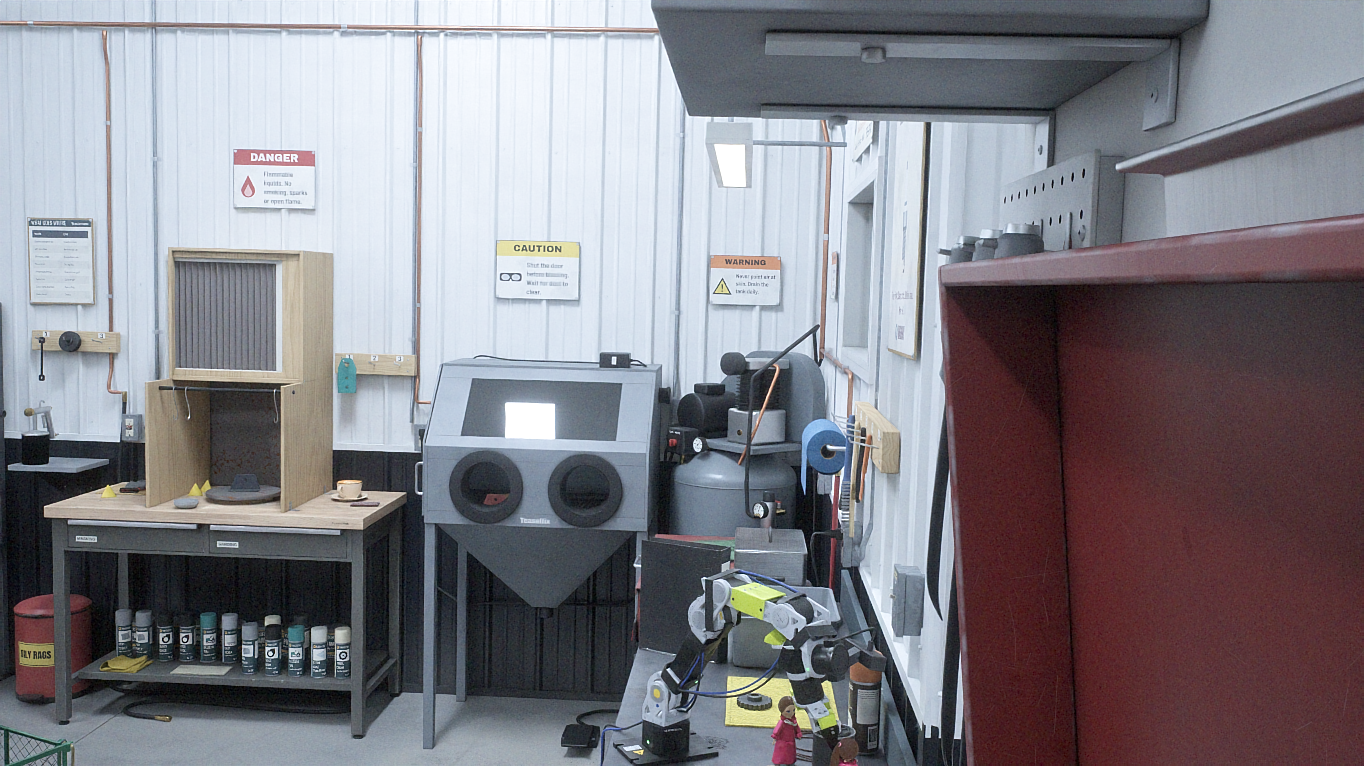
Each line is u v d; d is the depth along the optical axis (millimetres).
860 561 3219
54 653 5066
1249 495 412
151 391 4733
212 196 5209
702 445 4674
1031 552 667
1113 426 564
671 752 2371
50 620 5049
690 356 5155
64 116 5215
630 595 5257
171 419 4906
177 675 4888
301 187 5164
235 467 5273
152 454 4758
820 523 5014
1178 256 293
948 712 875
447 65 5107
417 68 5107
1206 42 601
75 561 5382
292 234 5204
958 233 1961
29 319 5281
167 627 5052
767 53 683
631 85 5072
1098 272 361
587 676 5280
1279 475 387
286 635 5167
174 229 5231
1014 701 674
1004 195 973
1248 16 550
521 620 5290
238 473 5274
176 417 4815
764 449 4592
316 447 5050
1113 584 583
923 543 2236
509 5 5072
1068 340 633
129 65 5165
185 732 4795
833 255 4607
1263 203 333
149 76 5180
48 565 5391
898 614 2121
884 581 2715
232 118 5157
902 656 2397
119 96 5195
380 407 5247
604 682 5296
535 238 5148
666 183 5098
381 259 5192
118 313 5276
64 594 4788
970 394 661
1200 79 607
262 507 4821
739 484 4594
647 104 5075
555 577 4753
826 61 734
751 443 4639
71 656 5112
